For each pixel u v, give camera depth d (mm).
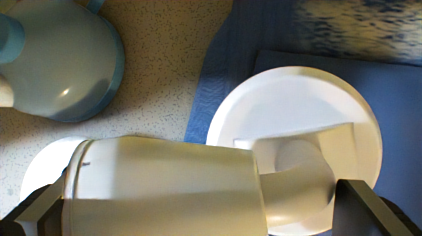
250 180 112
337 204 128
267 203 118
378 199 112
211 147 123
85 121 437
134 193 106
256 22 357
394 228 97
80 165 112
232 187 111
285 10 346
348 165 160
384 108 285
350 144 160
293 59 321
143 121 413
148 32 425
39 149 452
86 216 104
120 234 103
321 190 122
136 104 419
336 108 159
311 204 120
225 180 111
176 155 116
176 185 109
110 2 446
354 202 113
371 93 292
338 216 127
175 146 120
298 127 161
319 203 122
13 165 462
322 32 333
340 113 160
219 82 375
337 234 127
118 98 427
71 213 104
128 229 103
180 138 397
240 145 161
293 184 120
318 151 147
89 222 103
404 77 291
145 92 417
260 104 160
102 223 103
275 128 161
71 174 109
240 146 161
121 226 103
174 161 113
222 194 109
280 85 158
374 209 106
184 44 409
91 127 433
